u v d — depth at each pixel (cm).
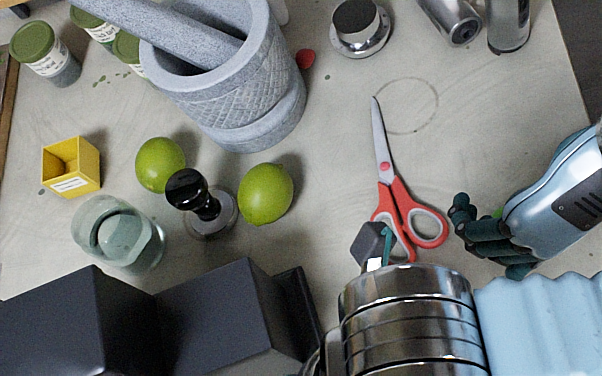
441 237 63.5
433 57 74.0
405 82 73.8
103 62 91.4
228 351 54.4
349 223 68.6
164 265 73.9
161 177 73.3
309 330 63.0
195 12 71.3
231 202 73.1
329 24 81.0
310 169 73.0
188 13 71.0
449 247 64.0
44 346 49.0
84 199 81.9
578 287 28.9
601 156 37.7
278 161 74.9
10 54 86.2
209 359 54.7
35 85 93.9
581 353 27.5
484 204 64.7
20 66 96.7
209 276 57.9
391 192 67.9
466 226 44.6
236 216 73.2
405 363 27.0
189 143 80.3
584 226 40.3
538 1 72.5
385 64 75.7
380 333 28.1
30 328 50.0
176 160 74.4
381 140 70.7
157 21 64.7
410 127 71.1
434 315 28.0
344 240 67.9
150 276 73.9
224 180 76.2
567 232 40.7
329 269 67.1
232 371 56.0
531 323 28.4
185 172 67.9
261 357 54.9
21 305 51.2
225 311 56.0
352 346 29.1
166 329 57.2
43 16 99.8
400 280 29.0
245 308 55.5
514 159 65.6
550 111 66.6
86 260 77.8
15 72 95.4
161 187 74.1
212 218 72.3
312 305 64.9
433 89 72.2
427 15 74.6
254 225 70.1
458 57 72.9
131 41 80.0
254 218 67.9
